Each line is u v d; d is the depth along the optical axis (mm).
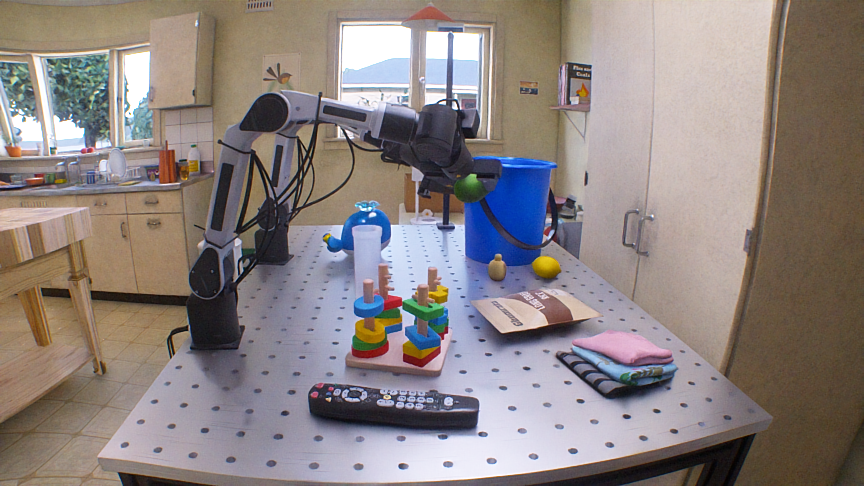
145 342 2410
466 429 546
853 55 615
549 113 3344
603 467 480
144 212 2731
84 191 2625
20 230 1409
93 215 2700
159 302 2983
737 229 751
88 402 1736
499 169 795
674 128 967
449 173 790
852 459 894
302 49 3091
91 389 1840
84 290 1848
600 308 931
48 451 1409
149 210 2731
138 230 2760
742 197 732
